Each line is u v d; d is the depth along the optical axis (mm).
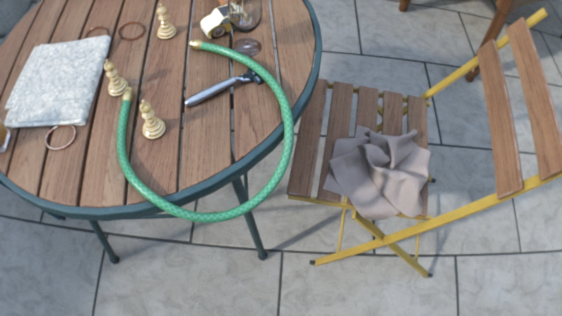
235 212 617
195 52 745
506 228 1323
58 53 736
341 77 1673
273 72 718
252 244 1311
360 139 948
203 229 1335
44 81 698
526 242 1290
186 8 816
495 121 756
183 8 816
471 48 1805
